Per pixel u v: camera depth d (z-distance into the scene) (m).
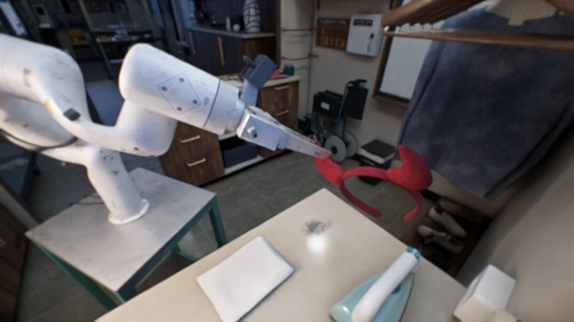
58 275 1.476
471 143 0.920
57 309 1.309
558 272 0.300
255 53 2.926
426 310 0.507
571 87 0.652
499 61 0.759
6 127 0.463
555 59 0.668
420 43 1.641
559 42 0.439
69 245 0.694
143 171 1.014
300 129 2.969
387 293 0.402
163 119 0.327
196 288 0.542
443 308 0.511
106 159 0.644
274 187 2.231
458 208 1.761
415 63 1.714
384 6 1.818
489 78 0.804
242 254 0.610
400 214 1.949
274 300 0.521
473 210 1.829
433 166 1.073
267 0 2.850
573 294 0.262
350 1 2.021
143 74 0.252
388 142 2.228
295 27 2.319
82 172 2.406
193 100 0.280
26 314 1.287
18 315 1.282
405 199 2.106
